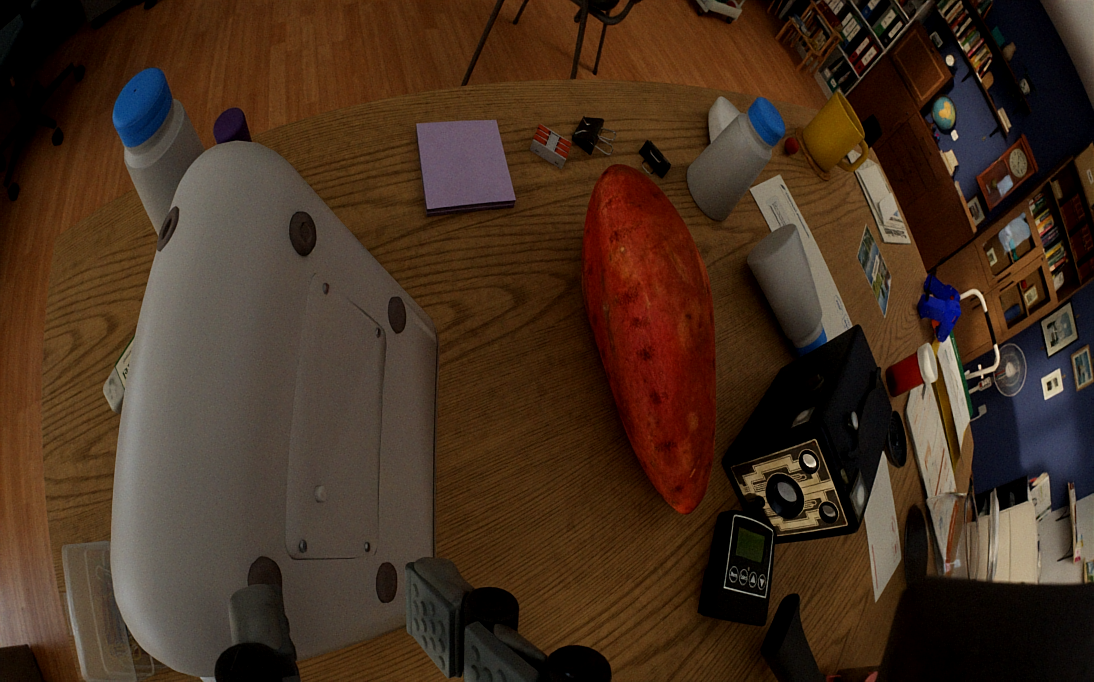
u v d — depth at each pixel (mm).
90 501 127
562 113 354
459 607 78
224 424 89
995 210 1790
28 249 520
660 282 216
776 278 331
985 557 919
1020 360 1711
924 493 423
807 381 245
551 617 219
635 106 398
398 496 180
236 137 158
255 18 1120
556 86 364
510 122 328
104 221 175
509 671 62
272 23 1139
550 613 220
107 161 746
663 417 224
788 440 230
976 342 2024
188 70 955
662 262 216
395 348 194
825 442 205
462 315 261
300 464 118
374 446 166
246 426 96
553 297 288
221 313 94
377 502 162
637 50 1797
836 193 555
